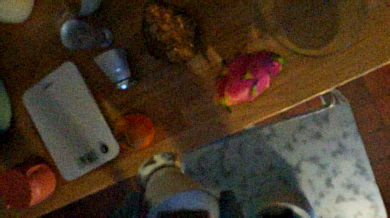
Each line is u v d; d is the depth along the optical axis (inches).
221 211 6.94
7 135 21.24
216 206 7.26
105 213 63.58
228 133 17.78
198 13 17.29
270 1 16.45
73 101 18.84
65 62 18.65
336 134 20.73
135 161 19.25
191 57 16.29
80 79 18.54
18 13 18.70
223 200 6.95
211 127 17.94
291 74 16.69
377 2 15.41
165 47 16.56
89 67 19.12
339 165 20.93
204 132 18.06
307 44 16.34
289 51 16.56
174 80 18.05
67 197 20.76
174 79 18.04
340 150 20.80
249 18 16.77
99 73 19.02
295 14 16.28
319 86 16.47
